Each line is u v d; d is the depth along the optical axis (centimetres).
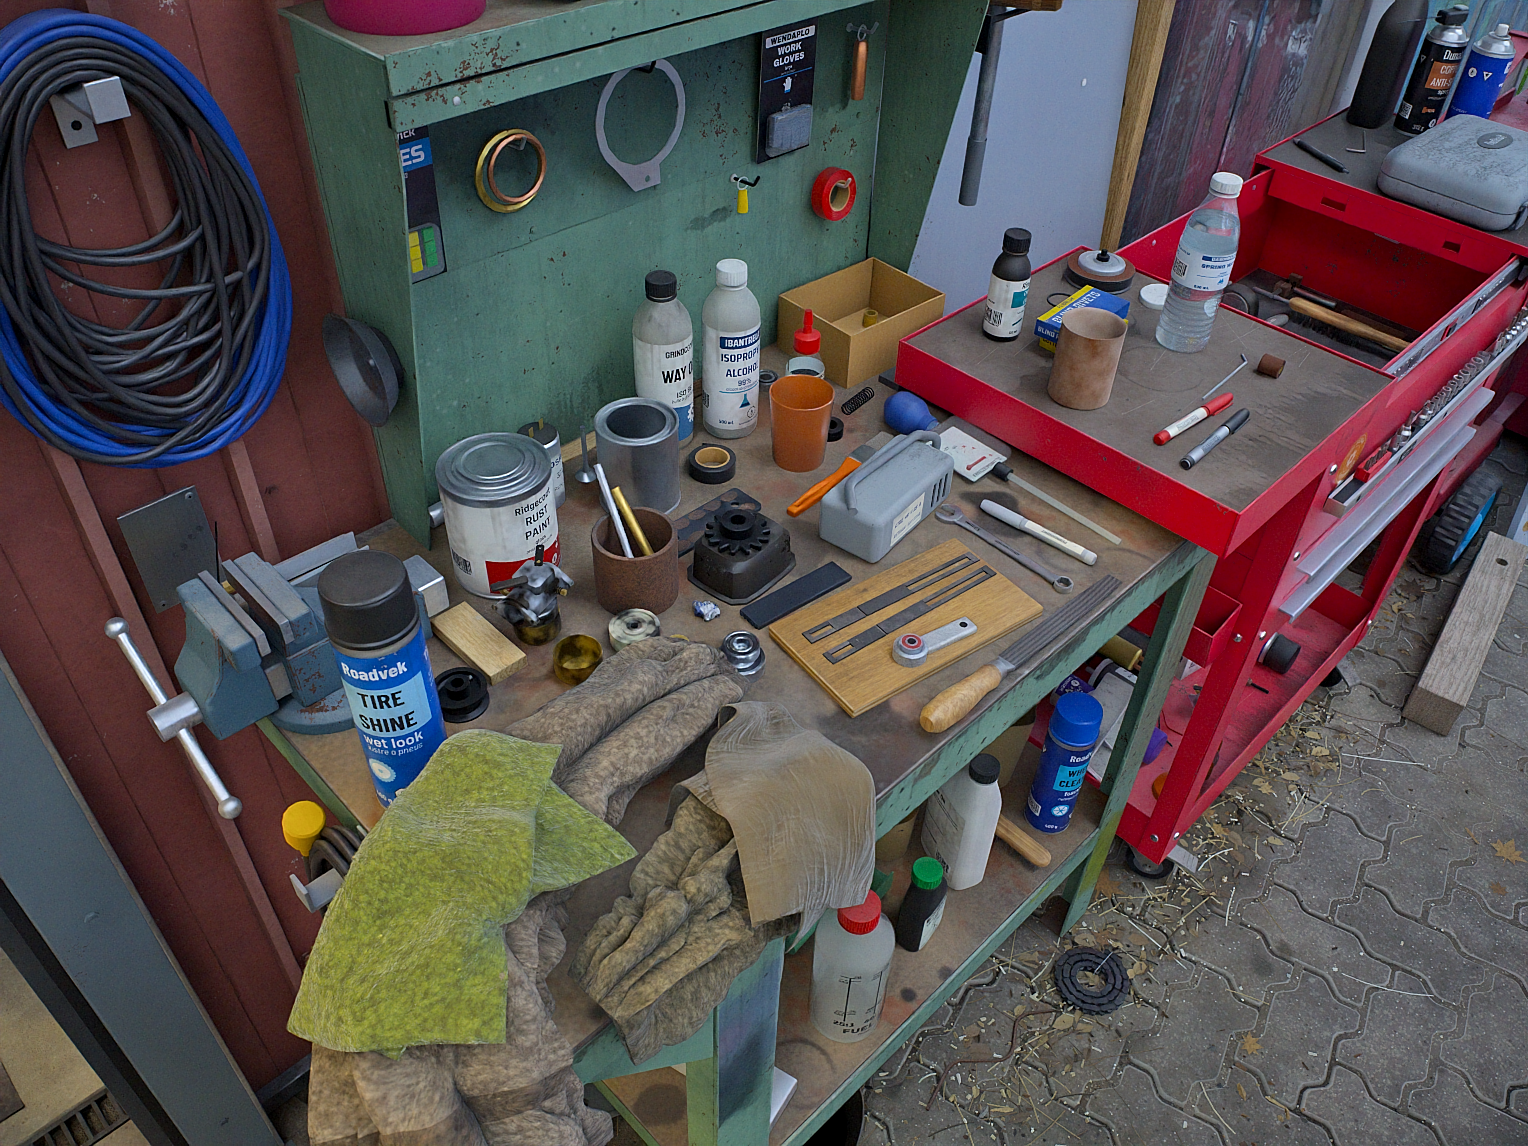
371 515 127.7
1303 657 223.7
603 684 95.9
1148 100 186.4
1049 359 138.6
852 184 145.4
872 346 145.5
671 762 95.9
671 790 93.6
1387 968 187.1
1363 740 223.4
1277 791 213.6
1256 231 201.4
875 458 124.0
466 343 118.7
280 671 99.5
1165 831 182.7
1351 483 145.3
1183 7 195.3
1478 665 226.9
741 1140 121.9
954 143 163.4
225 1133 150.0
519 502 109.4
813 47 130.6
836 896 89.6
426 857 79.8
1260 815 209.4
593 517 126.1
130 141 90.2
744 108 129.7
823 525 122.7
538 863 83.3
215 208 92.9
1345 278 199.5
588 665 109.8
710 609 114.7
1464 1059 175.9
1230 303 190.0
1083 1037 177.1
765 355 151.9
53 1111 163.0
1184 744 171.5
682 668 98.8
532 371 126.9
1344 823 208.6
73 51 80.2
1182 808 177.8
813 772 92.5
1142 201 219.3
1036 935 190.0
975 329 143.2
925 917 149.1
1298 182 185.2
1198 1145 165.4
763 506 128.5
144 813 125.3
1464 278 185.8
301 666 99.1
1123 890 196.8
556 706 92.5
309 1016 77.4
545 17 90.1
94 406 100.1
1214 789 192.5
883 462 124.1
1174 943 189.8
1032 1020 178.9
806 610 114.7
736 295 127.0
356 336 106.3
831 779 92.5
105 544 105.3
